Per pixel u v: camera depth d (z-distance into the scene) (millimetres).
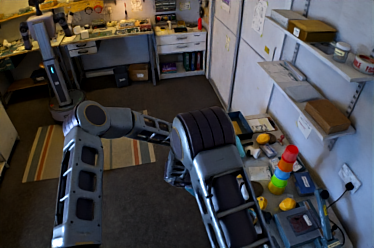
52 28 2307
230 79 2820
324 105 1111
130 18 3383
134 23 3224
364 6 842
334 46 989
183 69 3809
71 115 592
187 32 3291
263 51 1997
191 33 3292
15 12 2880
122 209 2075
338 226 1154
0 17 2735
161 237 1880
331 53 954
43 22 2157
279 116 1797
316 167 1413
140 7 3302
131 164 2464
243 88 2567
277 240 1130
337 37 1071
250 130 1685
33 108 3259
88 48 2989
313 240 1083
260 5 1884
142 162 2483
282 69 1487
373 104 921
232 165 408
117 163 2474
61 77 2600
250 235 374
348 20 967
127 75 3491
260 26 1962
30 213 2003
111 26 3226
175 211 2061
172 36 3274
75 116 579
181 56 3952
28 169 2399
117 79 3477
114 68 3557
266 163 1516
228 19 2560
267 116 1876
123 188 2245
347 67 864
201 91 3476
